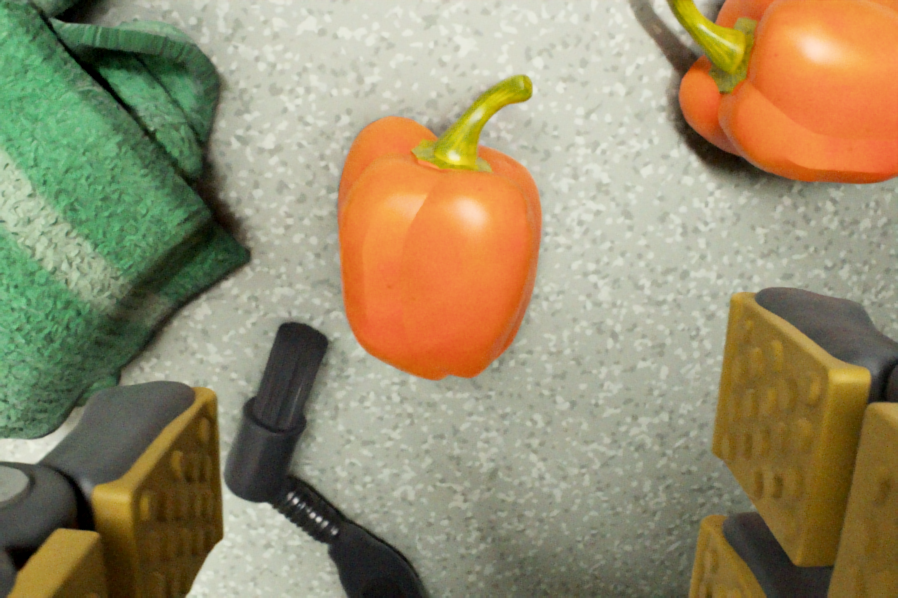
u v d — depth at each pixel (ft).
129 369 1.237
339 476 1.338
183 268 1.126
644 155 1.154
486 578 1.445
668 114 1.132
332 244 1.178
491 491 1.368
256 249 1.174
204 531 0.311
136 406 0.287
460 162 0.990
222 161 1.120
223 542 1.379
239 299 1.203
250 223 1.158
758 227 1.209
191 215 0.972
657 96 1.121
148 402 0.290
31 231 0.879
